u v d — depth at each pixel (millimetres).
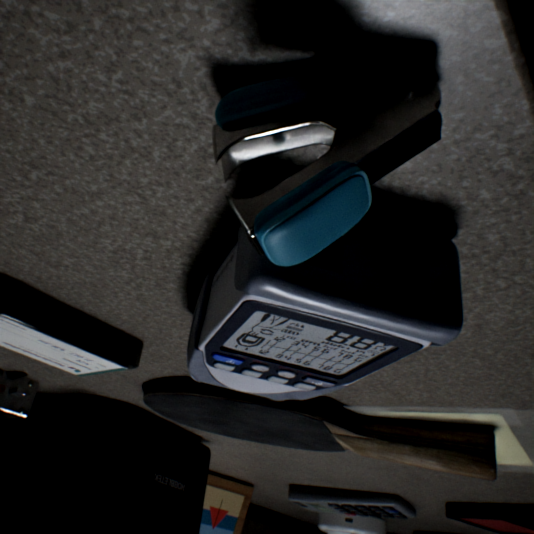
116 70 165
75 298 322
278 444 511
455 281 197
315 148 180
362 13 136
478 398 356
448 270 198
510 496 604
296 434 454
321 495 749
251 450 620
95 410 547
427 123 138
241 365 256
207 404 425
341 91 158
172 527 538
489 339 279
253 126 155
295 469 675
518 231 200
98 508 486
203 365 270
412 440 405
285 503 971
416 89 143
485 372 317
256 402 393
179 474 558
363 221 201
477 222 199
